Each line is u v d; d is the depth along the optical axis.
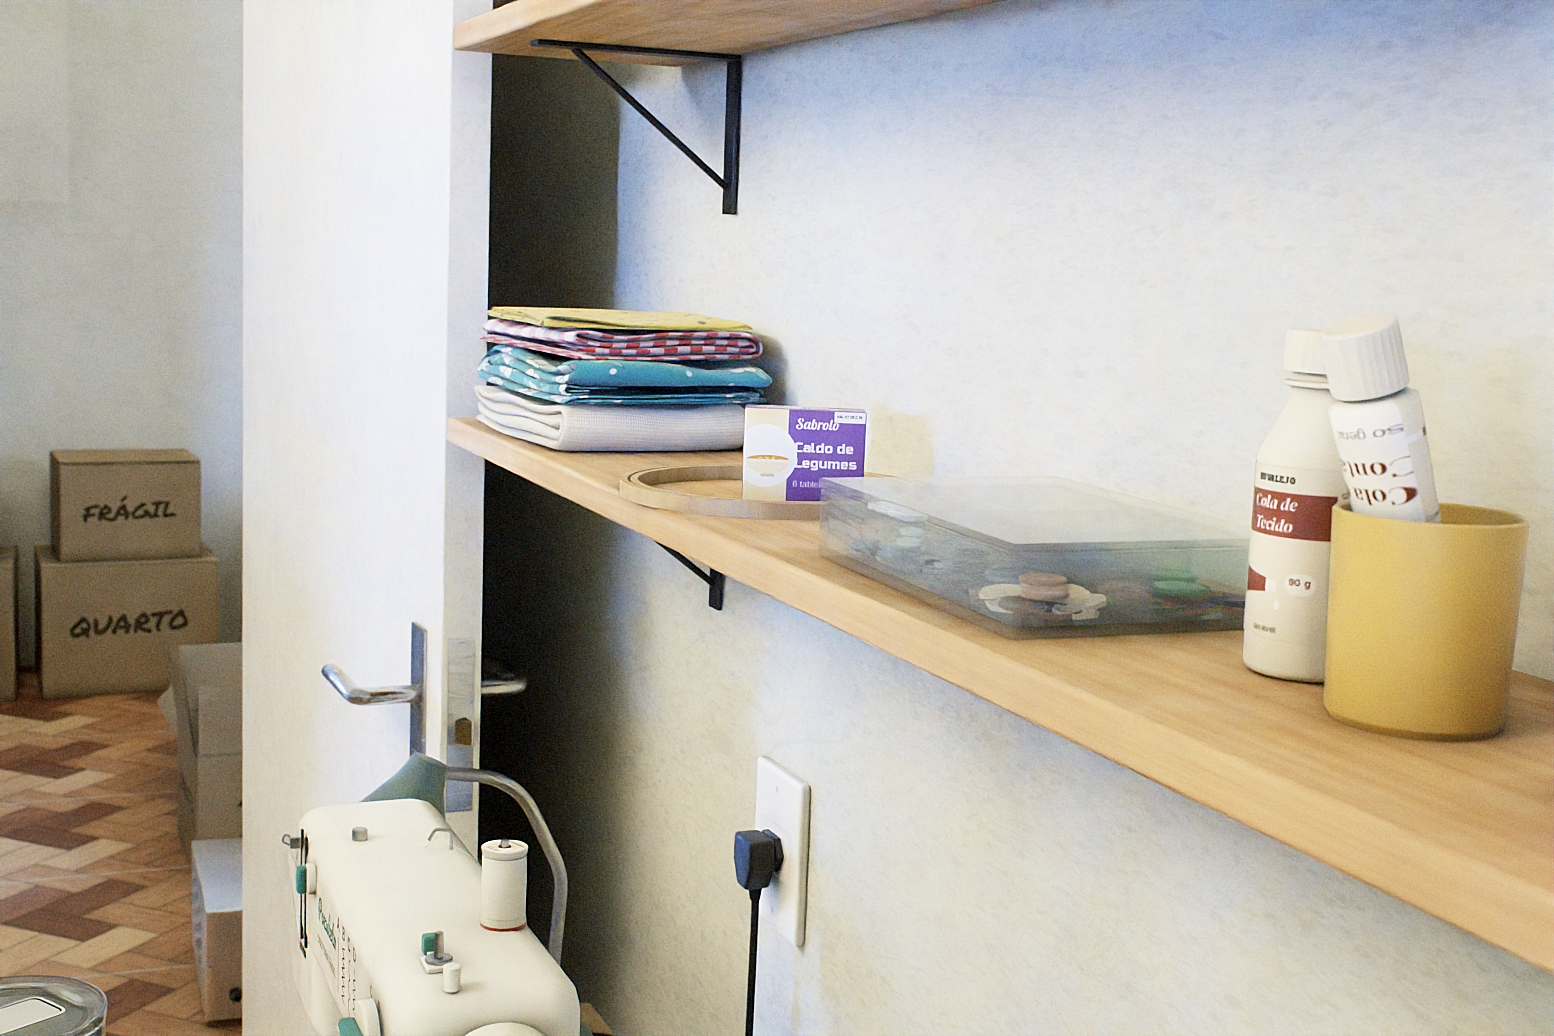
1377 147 0.792
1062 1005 1.034
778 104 1.376
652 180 1.632
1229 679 0.684
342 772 1.916
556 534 1.920
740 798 1.467
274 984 2.263
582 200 1.819
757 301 1.419
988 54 1.092
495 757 2.161
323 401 1.953
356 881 1.126
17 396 5.847
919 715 1.186
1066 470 1.021
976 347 1.110
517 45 1.429
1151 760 0.616
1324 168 0.823
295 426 2.080
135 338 5.958
